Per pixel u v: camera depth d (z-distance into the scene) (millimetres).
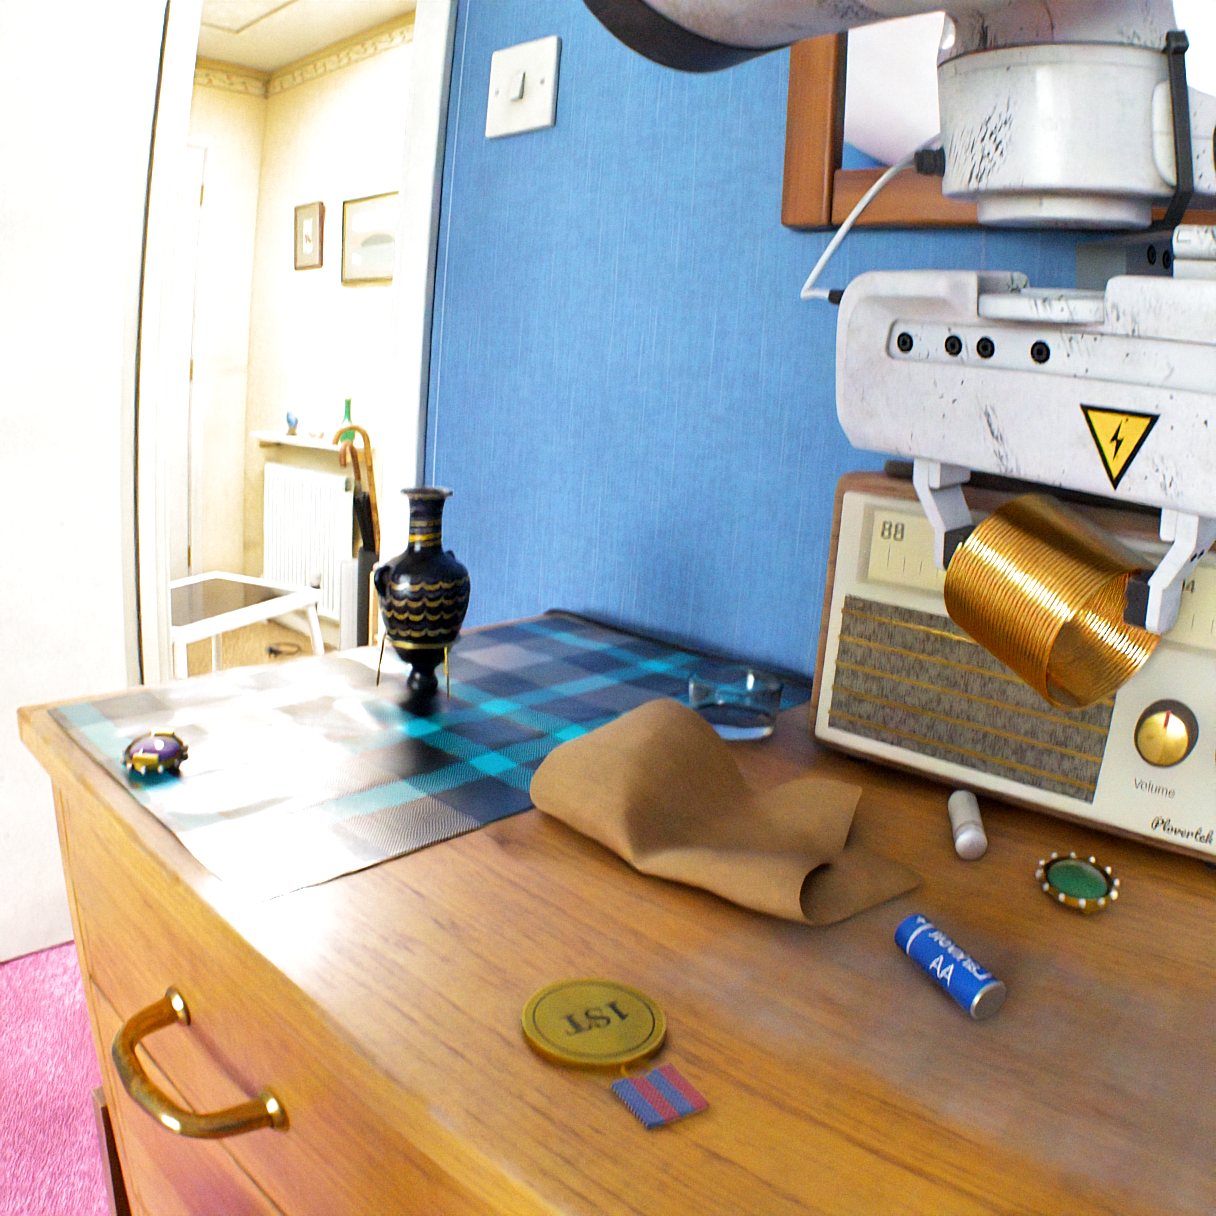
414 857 367
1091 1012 276
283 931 304
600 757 416
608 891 354
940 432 349
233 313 3852
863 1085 246
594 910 339
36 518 1408
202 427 3840
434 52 860
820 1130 227
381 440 3325
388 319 3238
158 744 422
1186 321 254
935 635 450
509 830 399
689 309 713
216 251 3727
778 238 654
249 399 3961
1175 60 238
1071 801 409
